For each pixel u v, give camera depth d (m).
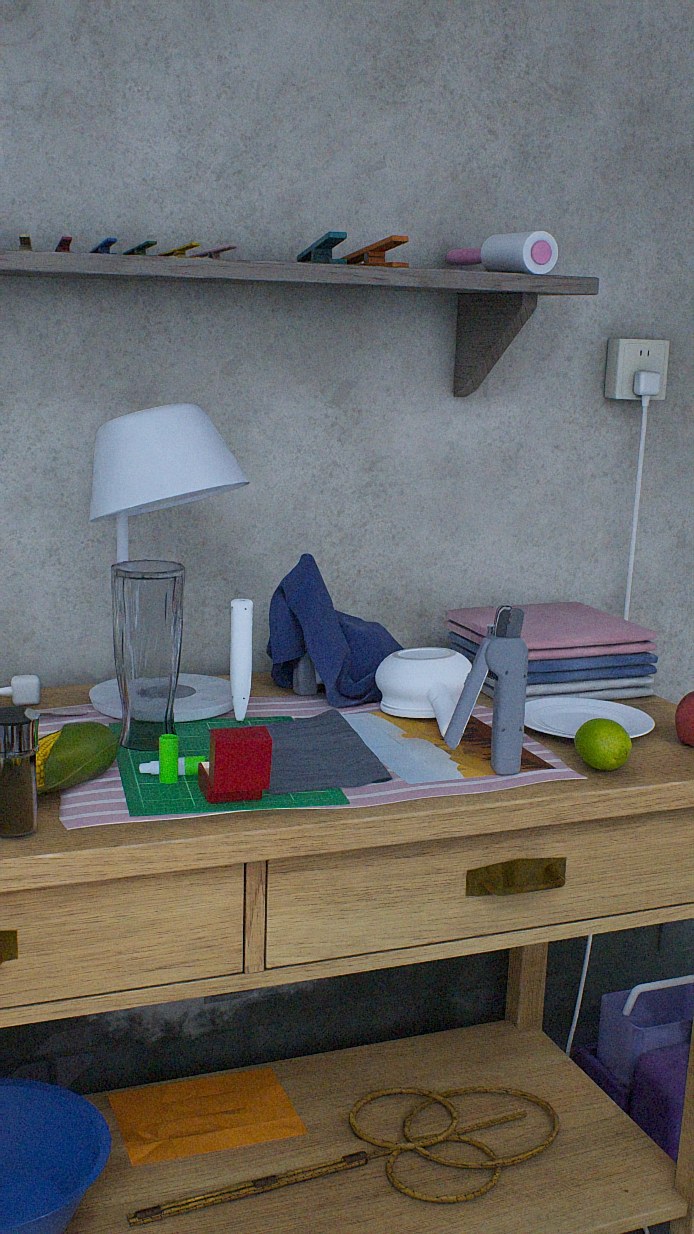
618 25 1.835
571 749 1.528
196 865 1.240
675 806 1.433
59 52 1.579
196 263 1.475
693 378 2.007
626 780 1.428
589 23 1.819
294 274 1.518
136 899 1.257
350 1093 1.845
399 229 1.785
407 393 1.842
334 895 1.335
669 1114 1.895
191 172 1.668
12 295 1.622
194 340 1.717
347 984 2.017
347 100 1.720
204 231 1.690
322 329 1.776
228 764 1.273
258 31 1.659
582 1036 2.210
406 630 1.922
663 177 1.913
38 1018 1.247
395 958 1.379
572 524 1.985
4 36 1.553
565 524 1.981
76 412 1.682
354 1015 2.034
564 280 1.645
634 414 1.983
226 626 1.820
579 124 1.847
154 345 1.699
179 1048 1.935
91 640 1.755
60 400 1.671
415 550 1.899
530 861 1.413
